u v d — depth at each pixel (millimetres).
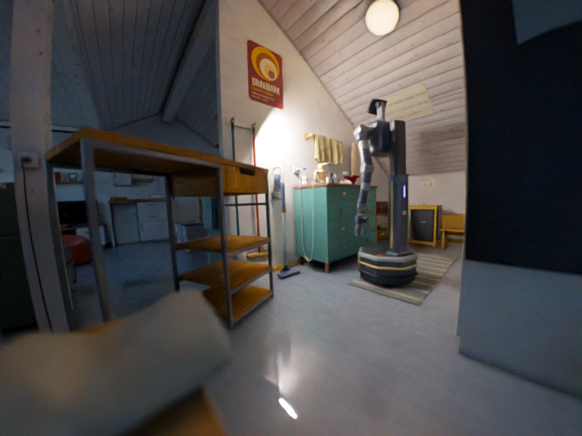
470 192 699
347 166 2911
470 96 669
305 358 903
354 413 637
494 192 644
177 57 2641
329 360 885
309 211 2079
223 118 1694
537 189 562
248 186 1262
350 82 2339
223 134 1703
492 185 647
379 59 1980
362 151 1579
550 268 549
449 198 3111
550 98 515
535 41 518
